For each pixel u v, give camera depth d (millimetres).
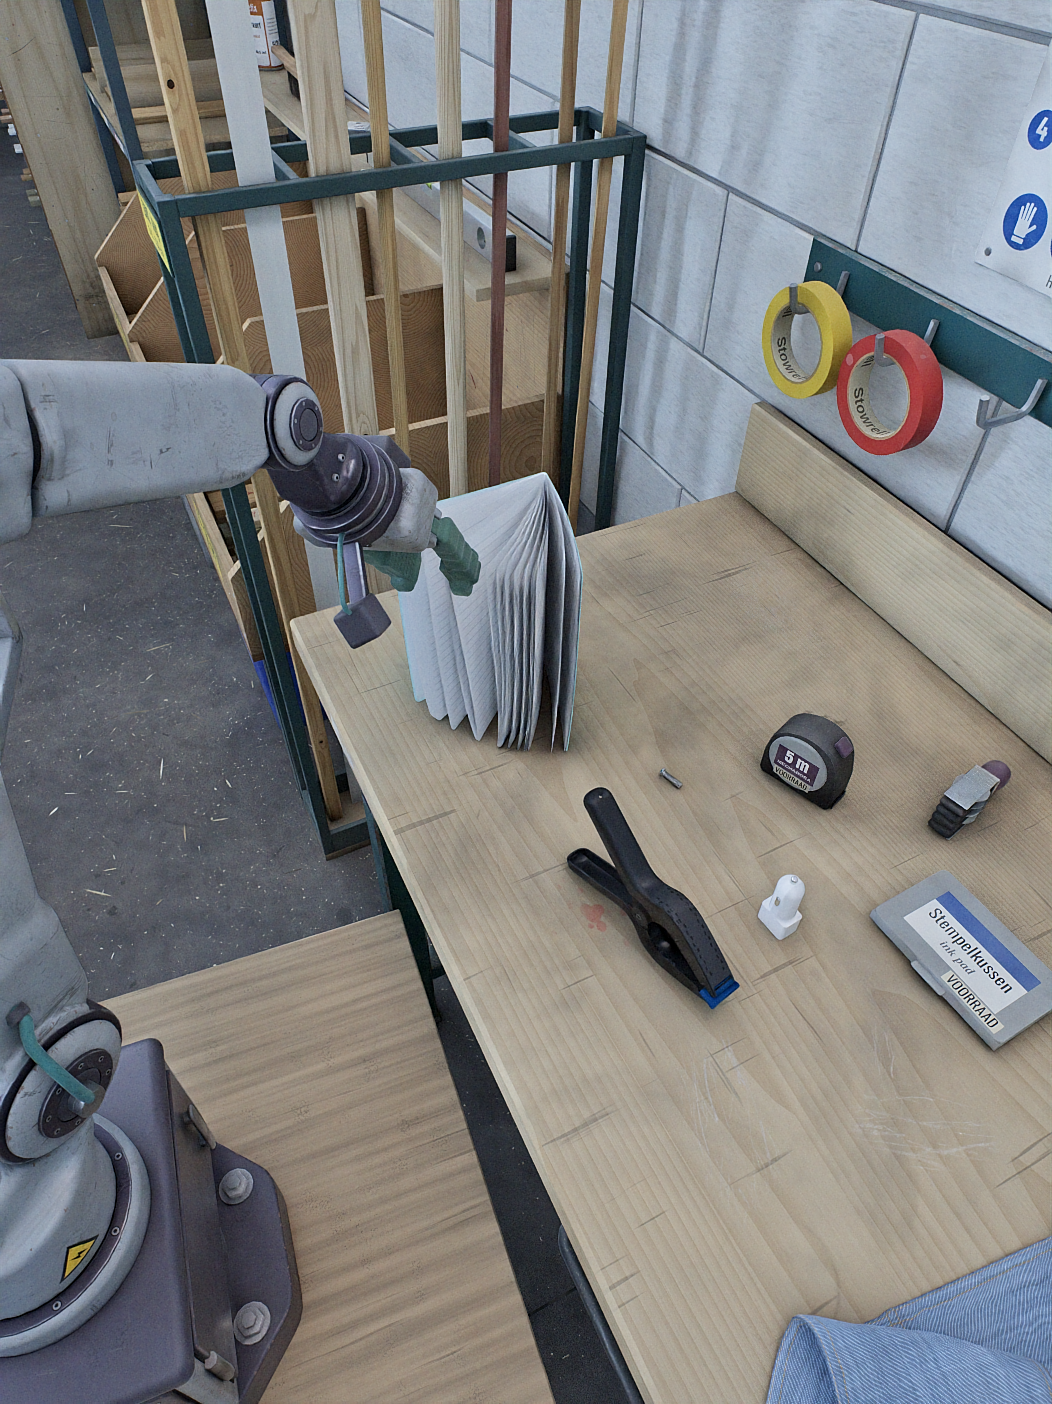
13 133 3819
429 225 1520
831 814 802
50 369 345
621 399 1390
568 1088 635
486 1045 662
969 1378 497
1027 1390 495
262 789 1953
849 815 802
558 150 1098
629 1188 591
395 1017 851
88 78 2818
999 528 860
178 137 928
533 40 1324
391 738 859
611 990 685
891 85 817
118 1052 484
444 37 974
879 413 950
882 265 891
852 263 905
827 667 933
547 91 1334
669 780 822
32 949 413
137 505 2683
